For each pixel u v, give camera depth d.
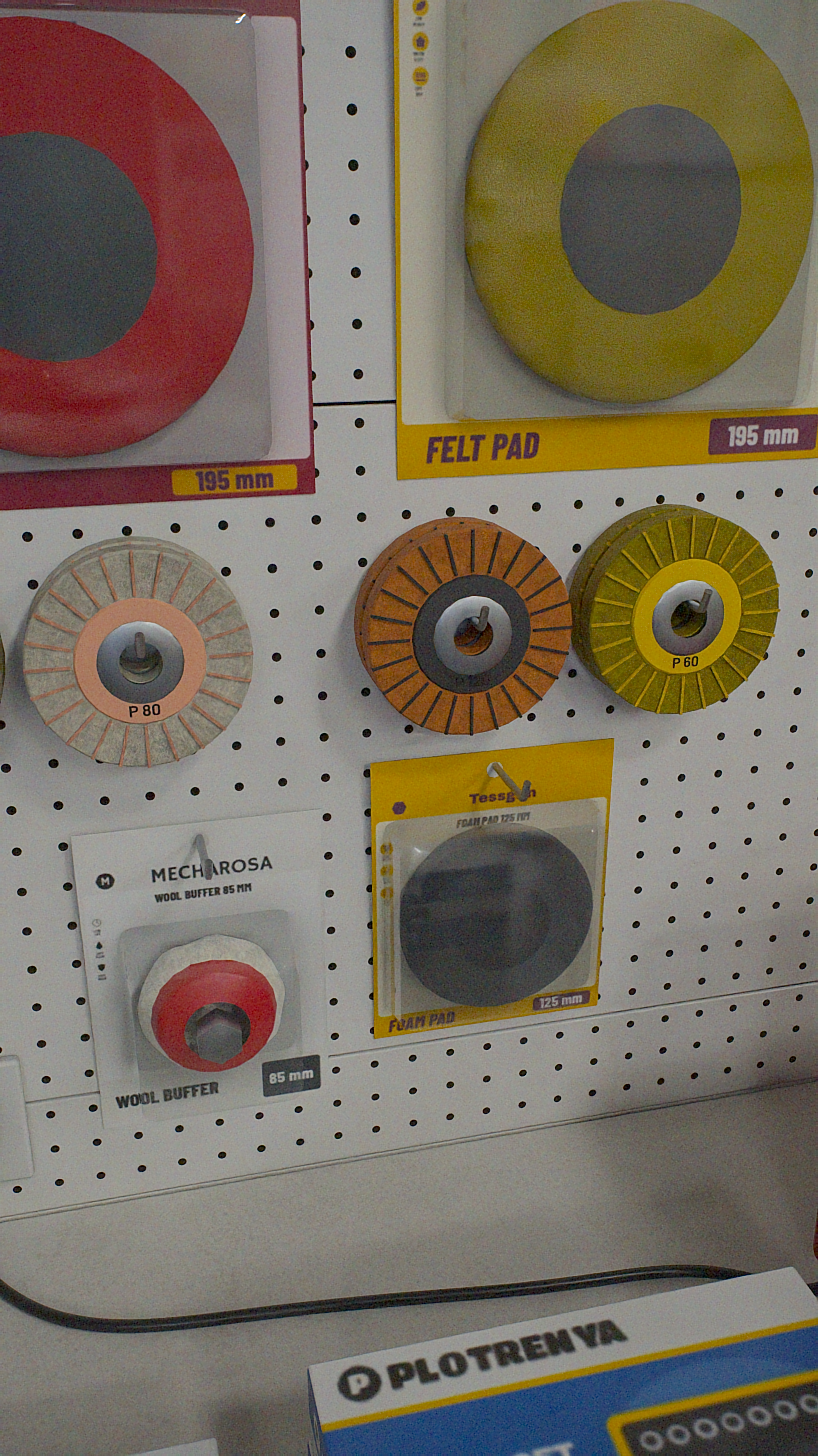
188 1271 0.741
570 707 0.760
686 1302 0.598
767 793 0.815
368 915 0.774
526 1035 0.833
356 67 0.616
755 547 0.706
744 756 0.802
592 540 0.728
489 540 0.668
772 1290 0.604
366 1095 0.818
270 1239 0.764
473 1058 0.829
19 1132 0.755
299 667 0.711
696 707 0.732
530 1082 0.846
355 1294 0.723
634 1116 0.869
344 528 0.691
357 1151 0.831
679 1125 0.860
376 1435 0.532
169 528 0.668
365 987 0.791
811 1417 0.538
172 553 0.634
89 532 0.659
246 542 0.680
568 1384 0.555
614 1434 0.531
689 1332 0.581
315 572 0.695
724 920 0.840
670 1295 0.602
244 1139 0.807
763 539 0.754
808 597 0.774
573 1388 0.553
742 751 0.800
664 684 0.722
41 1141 0.772
